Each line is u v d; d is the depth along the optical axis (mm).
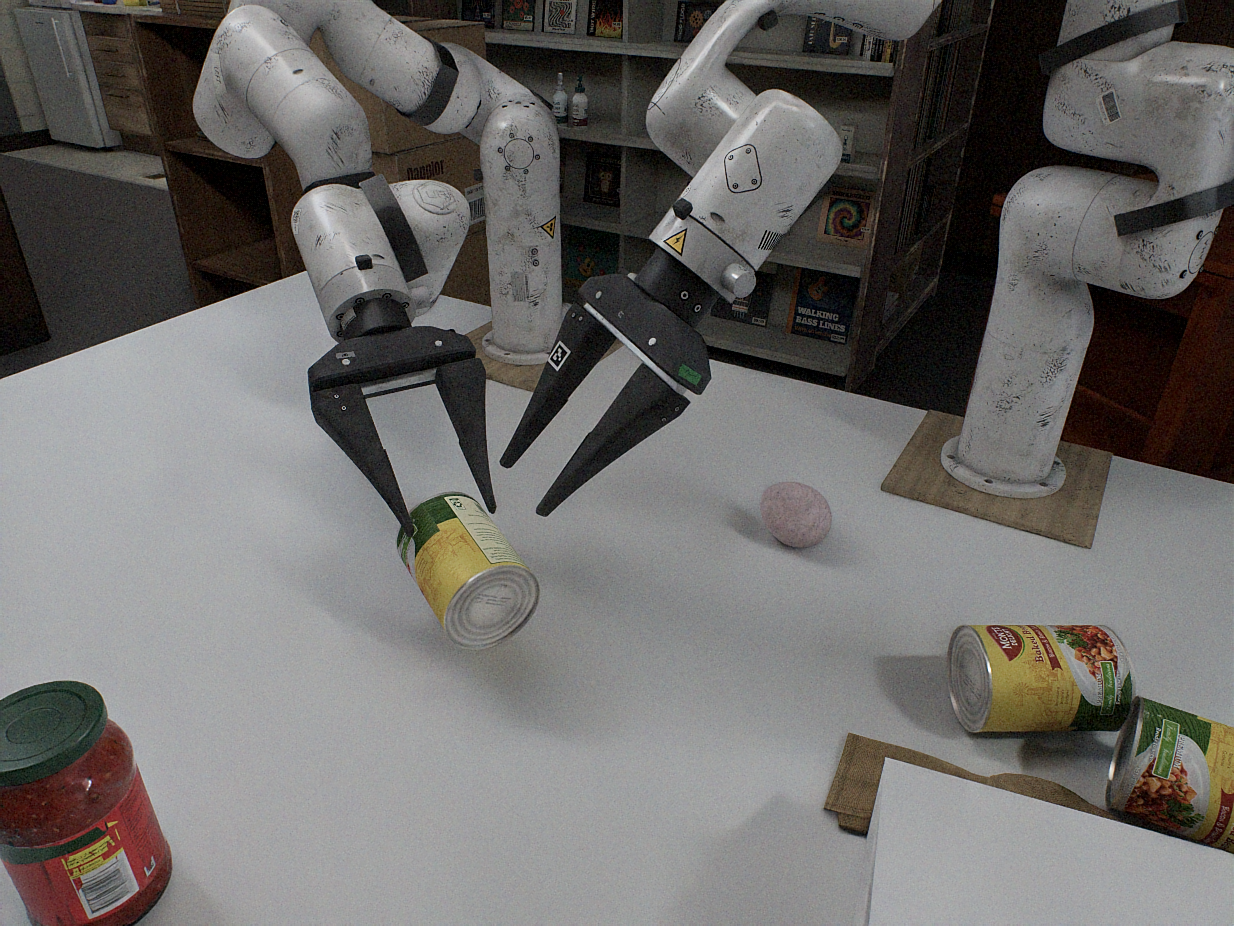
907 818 475
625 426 618
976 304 3834
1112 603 795
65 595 783
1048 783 602
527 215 1106
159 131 2566
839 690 698
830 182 670
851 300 3115
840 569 831
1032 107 3749
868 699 690
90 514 890
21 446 1003
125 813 496
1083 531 875
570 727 661
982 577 824
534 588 673
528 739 651
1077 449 1016
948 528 891
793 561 841
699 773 627
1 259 3152
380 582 804
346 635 744
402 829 585
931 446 1017
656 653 731
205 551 840
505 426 1061
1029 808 506
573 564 832
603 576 817
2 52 5888
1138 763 565
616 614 772
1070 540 869
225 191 2799
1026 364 871
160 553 837
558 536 870
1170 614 783
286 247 2526
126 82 5721
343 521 886
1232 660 734
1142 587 815
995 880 432
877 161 2794
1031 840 471
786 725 666
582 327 676
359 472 966
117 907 509
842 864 567
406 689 692
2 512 891
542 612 772
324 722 662
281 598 783
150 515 890
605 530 880
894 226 2948
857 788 612
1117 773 611
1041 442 910
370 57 1011
